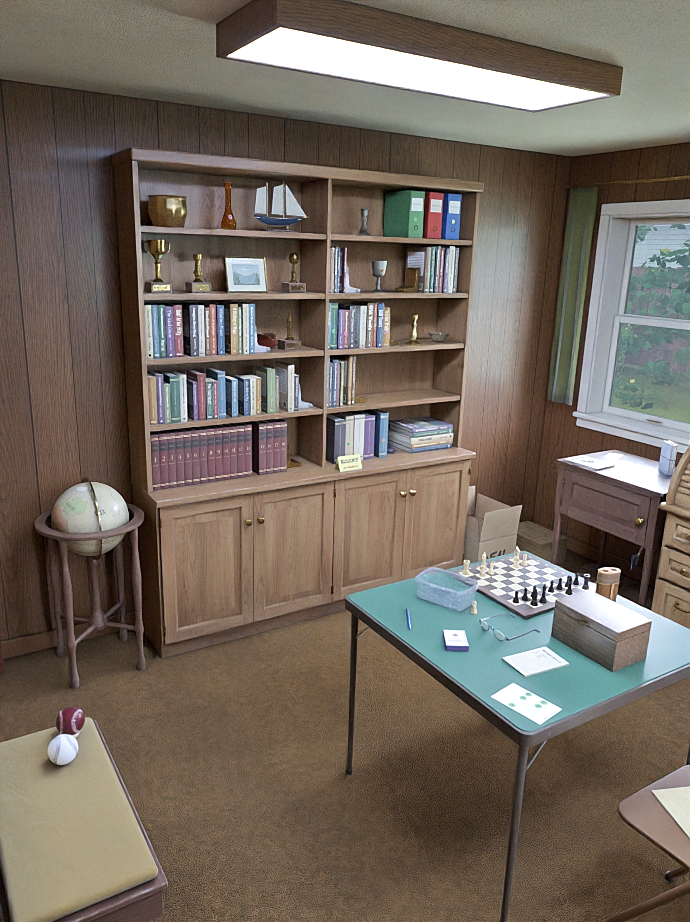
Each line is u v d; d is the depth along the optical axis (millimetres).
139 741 2770
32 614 3321
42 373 3083
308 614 3719
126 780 2564
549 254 4449
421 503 3897
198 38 2150
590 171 4248
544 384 4714
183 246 3253
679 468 3286
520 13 1855
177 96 2963
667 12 1818
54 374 3109
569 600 2181
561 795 2550
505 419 4607
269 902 2097
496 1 1774
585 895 2150
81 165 2961
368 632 3619
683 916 2089
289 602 3600
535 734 1765
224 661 3327
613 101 2834
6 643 3280
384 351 3663
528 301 4455
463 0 1773
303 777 2603
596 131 3492
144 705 2989
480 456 4573
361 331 3588
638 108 2949
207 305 3165
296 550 3542
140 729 2839
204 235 3210
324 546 3625
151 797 2488
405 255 3887
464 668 2031
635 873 2232
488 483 4671
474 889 2160
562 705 1874
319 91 2802
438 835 2358
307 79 2616
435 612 2347
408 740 2818
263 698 3059
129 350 3157
